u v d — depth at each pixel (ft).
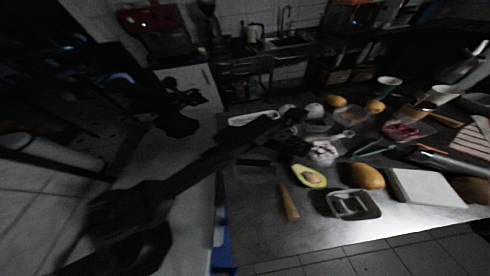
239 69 5.120
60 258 1.679
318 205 1.354
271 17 5.361
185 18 4.987
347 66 5.926
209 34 4.684
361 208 1.166
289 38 5.684
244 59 4.833
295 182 1.532
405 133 1.706
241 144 0.760
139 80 4.801
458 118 1.967
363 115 2.180
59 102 9.516
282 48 4.749
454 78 1.923
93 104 8.874
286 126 0.913
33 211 1.580
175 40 4.863
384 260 2.892
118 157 5.536
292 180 1.551
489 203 1.131
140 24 3.960
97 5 3.424
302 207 1.354
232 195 1.493
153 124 3.069
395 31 4.977
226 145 0.791
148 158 2.404
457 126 1.829
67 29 16.572
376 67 8.242
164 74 4.943
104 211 0.762
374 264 2.864
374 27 5.529
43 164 1.756
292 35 5.743
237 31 5.578
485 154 1.559
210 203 1.791
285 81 7.563
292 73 7.676
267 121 0.789
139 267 1.394
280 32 5.603
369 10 4.704
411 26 5.247
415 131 1.717
